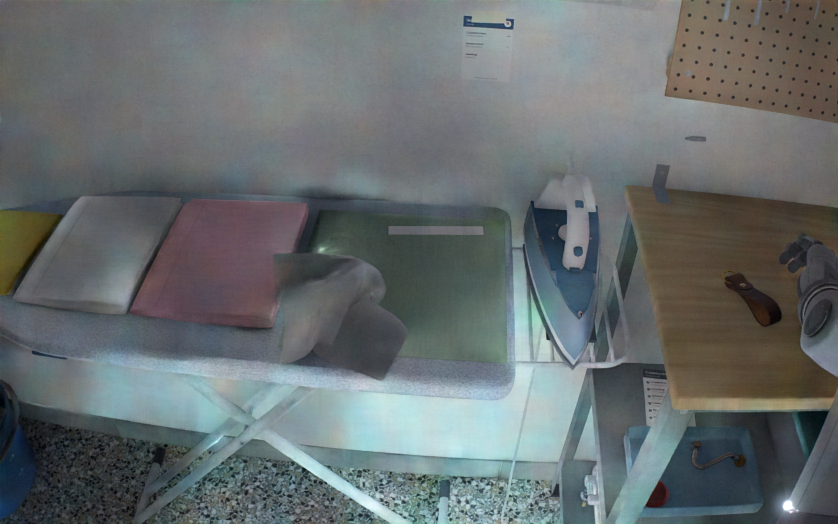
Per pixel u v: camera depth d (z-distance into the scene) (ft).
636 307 4.284
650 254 3.223
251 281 3.161
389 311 3.117
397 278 3.281
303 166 3.807
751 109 3.278
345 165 3.780
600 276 3.427
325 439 5.542
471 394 2.840
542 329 4.186
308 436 5.538
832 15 2.772
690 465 3.855
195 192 3.986
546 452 5.413
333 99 3.513
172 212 3.572
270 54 3.362
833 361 1.857
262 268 3.225
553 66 3.276
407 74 3.385
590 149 3.568
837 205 3.590
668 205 3.531
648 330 4.411
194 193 3.821
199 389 3.982
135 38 3.327
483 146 3.624
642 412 4.191
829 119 3.158
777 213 3.508
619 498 3.355
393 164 3.750
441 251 3.431
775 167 3.488
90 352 2.926
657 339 4.460
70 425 5.916
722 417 4.129
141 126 3.699
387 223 3.597
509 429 5.235
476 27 3.176
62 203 3.765
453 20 3.169
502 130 3.549
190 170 3.882
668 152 3.522
